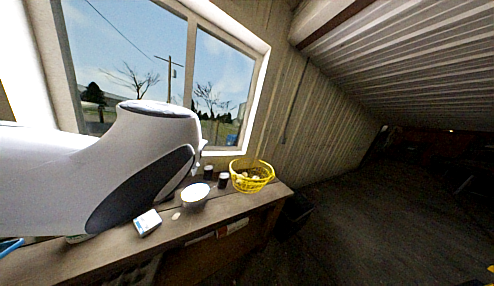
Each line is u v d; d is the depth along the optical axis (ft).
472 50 1.722
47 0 1.020
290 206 3.690
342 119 4.927
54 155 0.214
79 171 0.205
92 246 0.832
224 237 2.168
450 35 1.562
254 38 1.834
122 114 0.283
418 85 2.884
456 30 1.487
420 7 1.313
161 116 0.317
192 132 0.441
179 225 1.086
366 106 5.321
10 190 0.168
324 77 3.174
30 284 0.626
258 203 1.560
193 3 1.413
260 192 1.831
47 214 0.174
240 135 2.674
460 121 5.111
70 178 0.196
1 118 0.964
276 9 1.860
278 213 2.104
